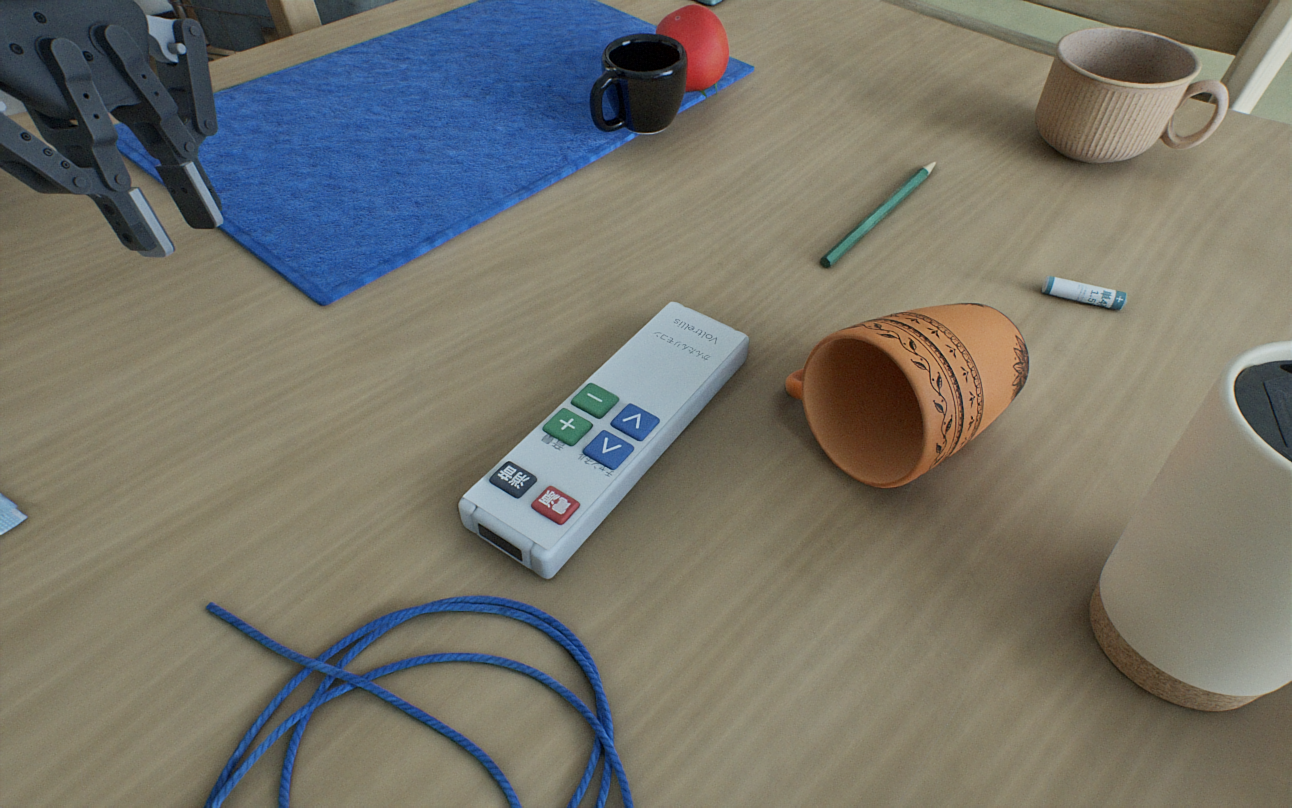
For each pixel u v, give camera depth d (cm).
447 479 43.5
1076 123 63.1
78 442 44.6
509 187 61.2
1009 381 42.7
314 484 43.1
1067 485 44.5
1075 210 61.9
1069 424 47.5
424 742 34.5
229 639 37.3
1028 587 40.3
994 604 39.6
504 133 66.2
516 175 62.3
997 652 37.9
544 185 61.9
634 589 39.4
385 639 37.4
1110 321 53.6
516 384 48.3
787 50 78.6
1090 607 39.2
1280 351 31.3
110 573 39.4
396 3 82.5
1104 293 53.8
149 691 35.8
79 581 39.2
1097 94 61.1
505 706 35.5
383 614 38.3
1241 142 68.7
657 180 63.2
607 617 38.4
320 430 45.5
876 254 57.7
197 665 36.5
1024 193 63.3
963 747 35.0
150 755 34.1
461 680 36.3
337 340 50.3
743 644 37.7
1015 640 38.4
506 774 33.7
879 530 42.1
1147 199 63.1
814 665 37.2
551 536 38.7
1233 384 30.0
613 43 65.0
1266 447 27.9
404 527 41.4
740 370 49.6
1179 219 61.4
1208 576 31.4
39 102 42.8
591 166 64.3
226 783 32.9
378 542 40.8
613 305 53.3
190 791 33.2
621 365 46.5
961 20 92.0
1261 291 56.0
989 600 39.7
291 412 46.3
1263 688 34.4
